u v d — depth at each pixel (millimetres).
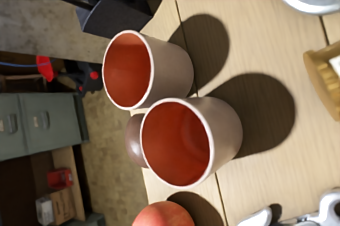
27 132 1451
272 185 195
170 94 209
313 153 172
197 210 254
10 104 1409
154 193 300
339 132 160
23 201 1788
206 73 229
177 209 238
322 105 166
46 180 1962
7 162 1759
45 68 1394
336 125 161
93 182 1861
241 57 203
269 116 192
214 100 194
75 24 876
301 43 171
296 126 179
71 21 856
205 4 223
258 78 195
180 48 227
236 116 196
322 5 145
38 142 1494
